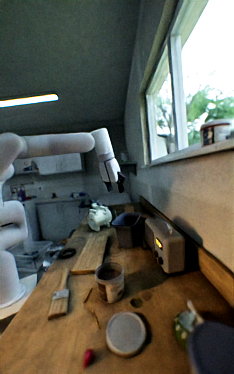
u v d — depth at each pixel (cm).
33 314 41.0
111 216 107.4
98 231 100.6
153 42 79.4
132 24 108.7
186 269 53.3
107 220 105.2
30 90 176.4
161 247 51.0
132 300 42.4
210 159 43.7
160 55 86.1
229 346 20.2
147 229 68.0
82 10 95.7
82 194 294.4
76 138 52.0
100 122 307.4
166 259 49.3
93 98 212.7
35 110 228.2
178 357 28.1
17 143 45.8
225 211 39.6
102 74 162.6
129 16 102.6
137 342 30.9
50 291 49.4
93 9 95.8
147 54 92.8
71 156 283.4
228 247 39.6
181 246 48.7
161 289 45.6
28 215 253.3
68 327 36.4
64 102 214.7
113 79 173.5
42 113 241.5
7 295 55.7
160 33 74.1
